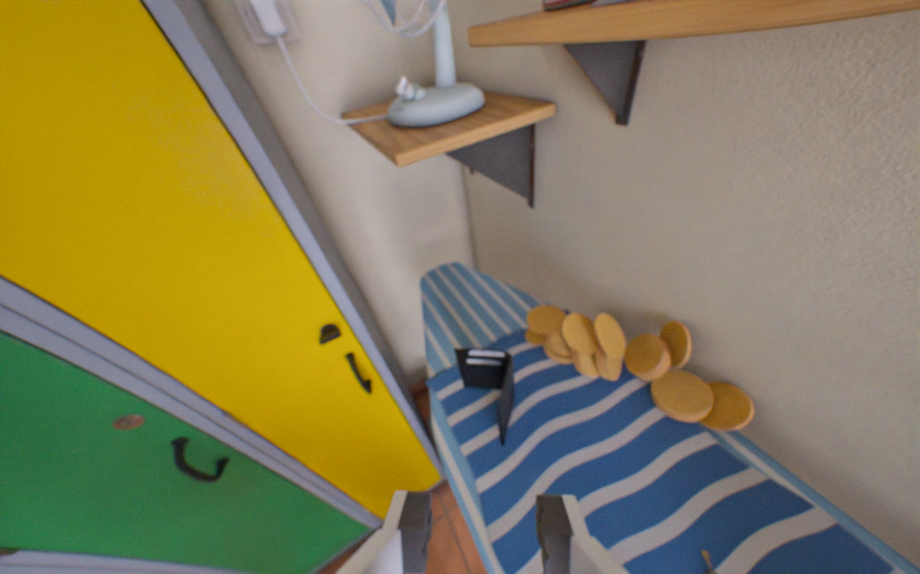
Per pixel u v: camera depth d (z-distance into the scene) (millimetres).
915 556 362
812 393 364
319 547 933
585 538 100
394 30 475
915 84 234
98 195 309
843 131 265
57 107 272
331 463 739
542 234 706
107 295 354
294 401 574
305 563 946
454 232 1072
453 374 566
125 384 415
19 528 459
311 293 471
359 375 564
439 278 785
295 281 448
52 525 479
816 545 351
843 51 251
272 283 434
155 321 390
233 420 523
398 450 864
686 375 470
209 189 344
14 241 303
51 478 440
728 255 375
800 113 280
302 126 698
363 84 711
